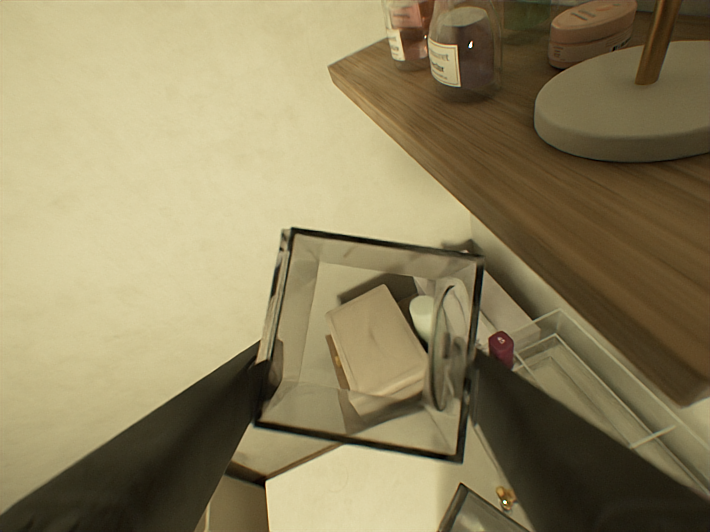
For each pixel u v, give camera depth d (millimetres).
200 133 426
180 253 527
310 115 451
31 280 485
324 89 436
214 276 574
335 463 474
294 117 447
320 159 495
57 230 451
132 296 552
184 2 344
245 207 509
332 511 436
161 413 87
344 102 454
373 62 328
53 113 371
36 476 794
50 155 395
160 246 510
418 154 209
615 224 118
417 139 202
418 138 202
